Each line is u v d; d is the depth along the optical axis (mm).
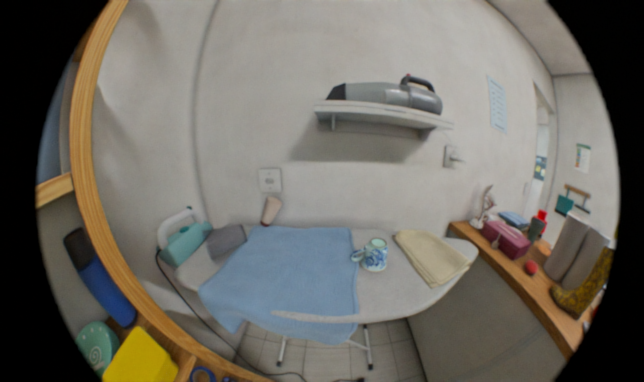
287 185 536
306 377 463
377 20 308
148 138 245
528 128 349
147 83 165
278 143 488
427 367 372
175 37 164
